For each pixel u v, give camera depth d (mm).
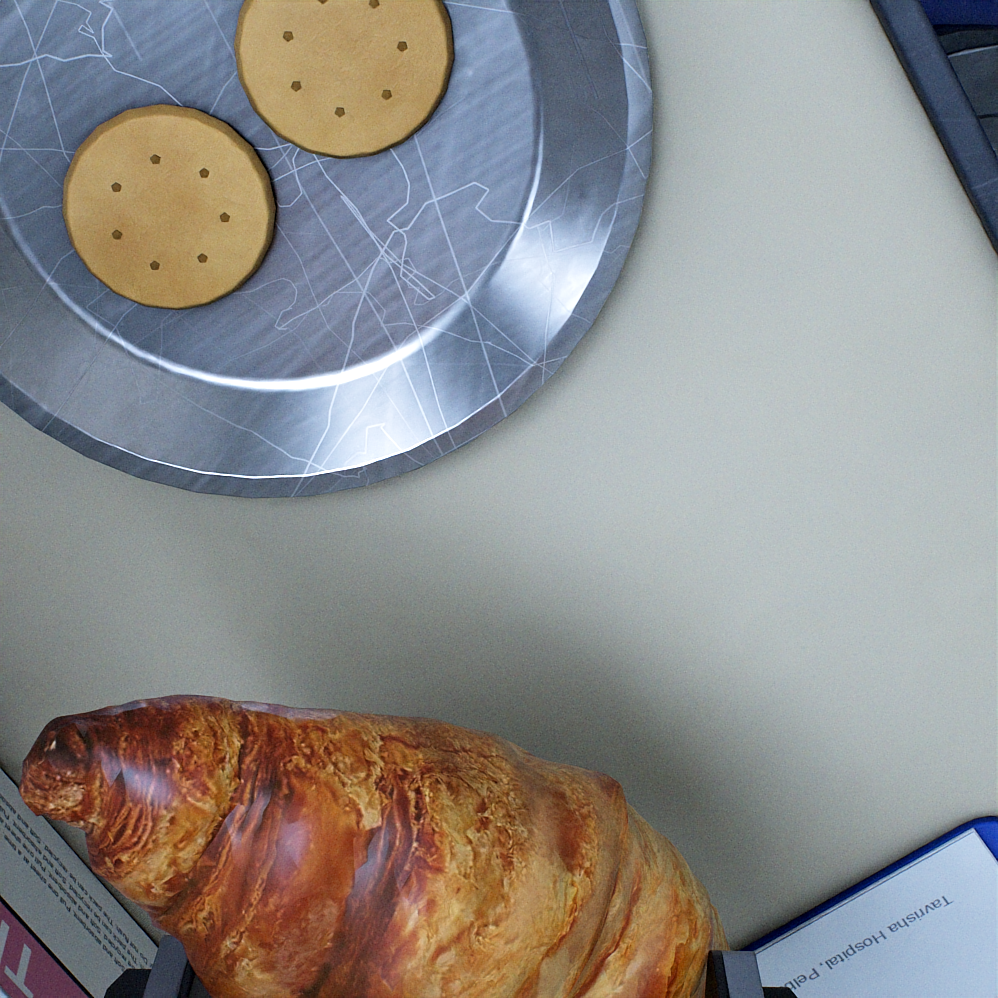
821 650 400
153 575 380
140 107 328
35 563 377
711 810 418
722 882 428
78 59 326
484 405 350
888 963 438
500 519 379
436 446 353
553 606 390
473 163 339
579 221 338
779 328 363
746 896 431
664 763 411
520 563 385
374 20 320
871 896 427
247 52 321
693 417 371
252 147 332
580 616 392
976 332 366
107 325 350
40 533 374
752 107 342
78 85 328
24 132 331
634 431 372
